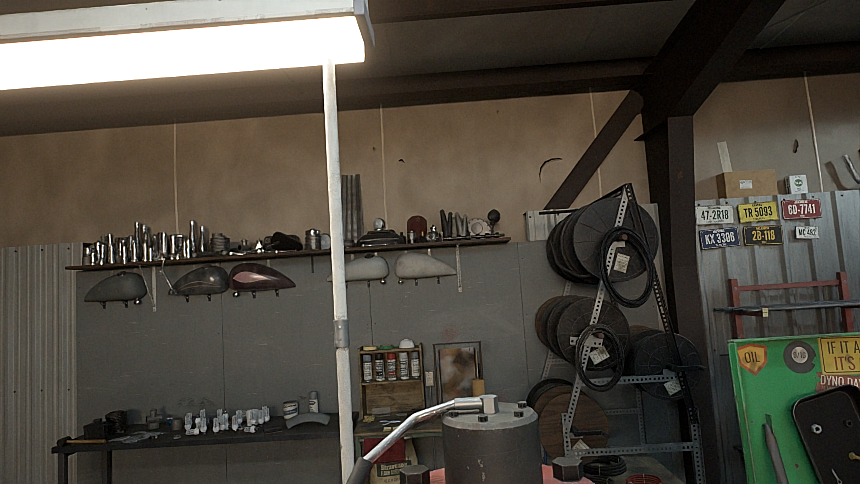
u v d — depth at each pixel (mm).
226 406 4378
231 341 4423
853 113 4601
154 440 3825
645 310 4325
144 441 3815
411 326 4381
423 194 4678
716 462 3905
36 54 1020
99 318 4479
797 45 4515
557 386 3603
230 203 4728
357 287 4424
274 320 4425
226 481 4326
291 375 4381
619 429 4252
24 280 4592
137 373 4428
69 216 4769
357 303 4413
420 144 4712
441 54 4249
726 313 4358
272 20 999
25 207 4793
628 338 3331
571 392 3318
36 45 1020
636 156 4634
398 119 4748
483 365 4333
